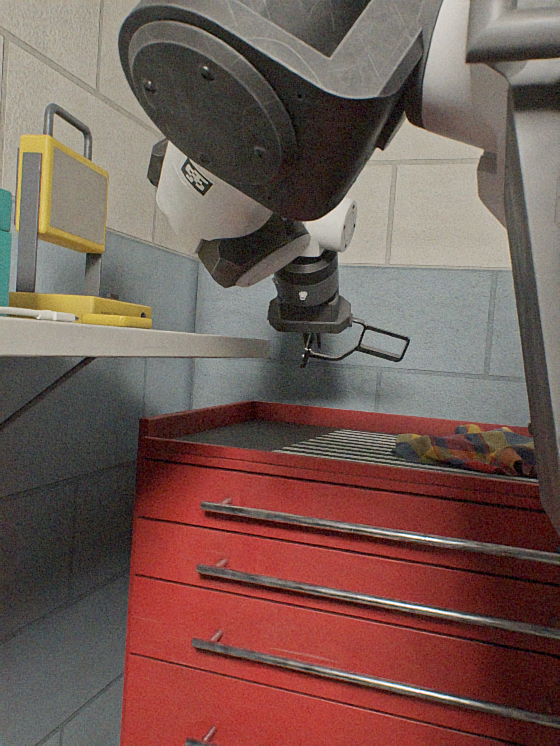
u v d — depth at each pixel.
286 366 1.365
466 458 0.885
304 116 0.258
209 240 0.505
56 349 0.410
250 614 0.863
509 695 0.766
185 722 0.895
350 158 0.284
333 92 0.241
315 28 0.259
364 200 1.308
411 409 1.289
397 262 1.291
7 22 0.839
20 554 0.943
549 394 0.197
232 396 1.403
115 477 1.168
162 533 0.899
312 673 0.838
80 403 1.052
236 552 0.867
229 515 0.869
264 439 1.047
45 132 0.693
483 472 0.858
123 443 1.185
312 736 0.840
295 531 0.841
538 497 0.754
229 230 0.485
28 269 0.673
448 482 0.784
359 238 1.313
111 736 1.226
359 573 0.817
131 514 1.231
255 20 0.243
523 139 0.203
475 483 0.775
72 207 0.724
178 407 1.380
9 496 0.912
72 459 1.043
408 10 0.256
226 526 0.870
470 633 0.778
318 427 1.252
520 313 0.290
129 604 0.940
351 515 0.819
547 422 0.216
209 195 0.438
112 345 0.469
